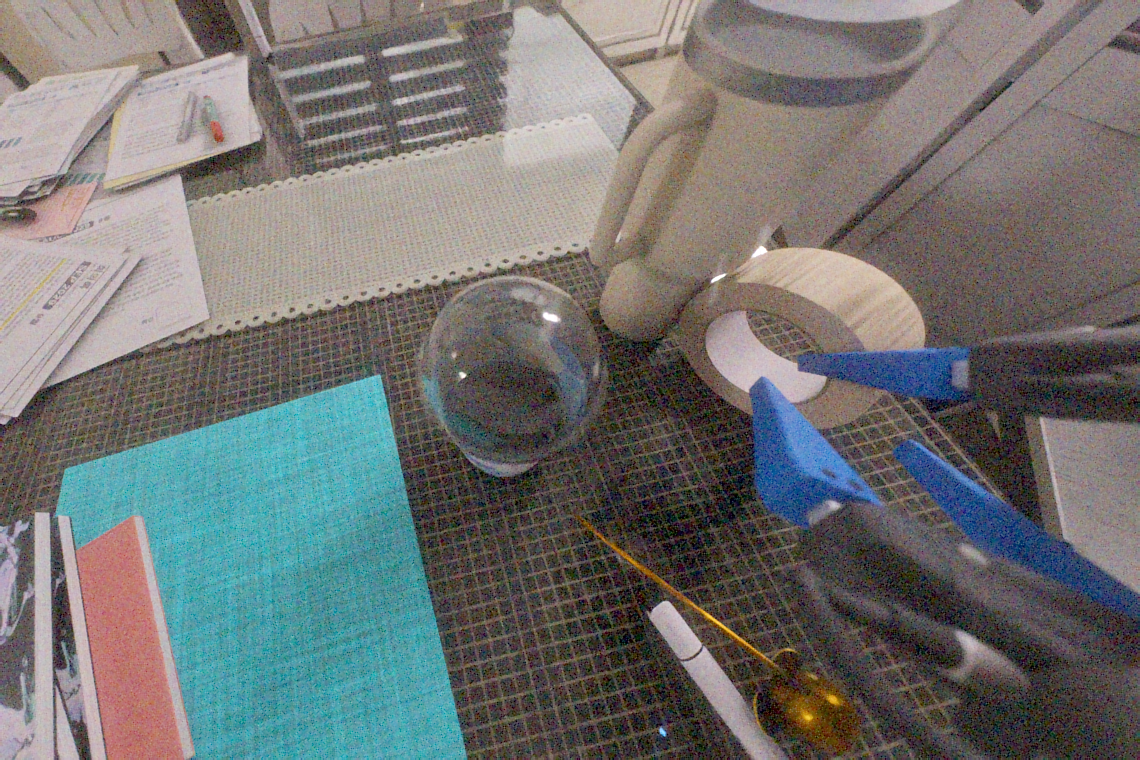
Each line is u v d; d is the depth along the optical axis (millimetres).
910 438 292
